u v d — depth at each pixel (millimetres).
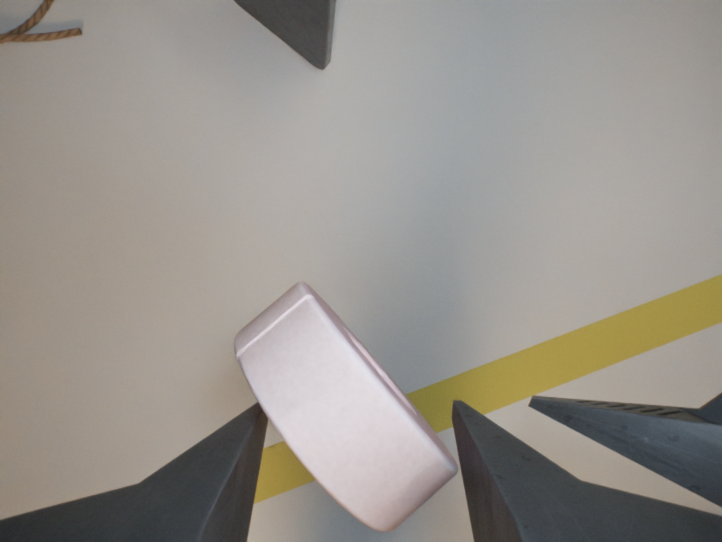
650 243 349
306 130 319
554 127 335
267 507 337
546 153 336
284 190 321
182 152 312
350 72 319
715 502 105
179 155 312
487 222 336
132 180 311
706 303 357
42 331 313
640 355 356
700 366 361
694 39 340
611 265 348
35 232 308
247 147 316
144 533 79
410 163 327
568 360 350
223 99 312
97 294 314
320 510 341
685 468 109
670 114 343
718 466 106
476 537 108
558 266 344
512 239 339
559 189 339
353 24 316
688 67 341
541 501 86
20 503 320
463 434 121
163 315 319
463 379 343
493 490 94
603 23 333
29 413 316
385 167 326
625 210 345
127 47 304
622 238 347
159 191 313
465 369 343
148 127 309
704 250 354
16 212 305
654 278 352
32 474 319
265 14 288
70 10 299
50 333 313
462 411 127
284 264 325
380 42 319
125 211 312
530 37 329
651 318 354
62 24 299
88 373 318
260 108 315
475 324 341
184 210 315
